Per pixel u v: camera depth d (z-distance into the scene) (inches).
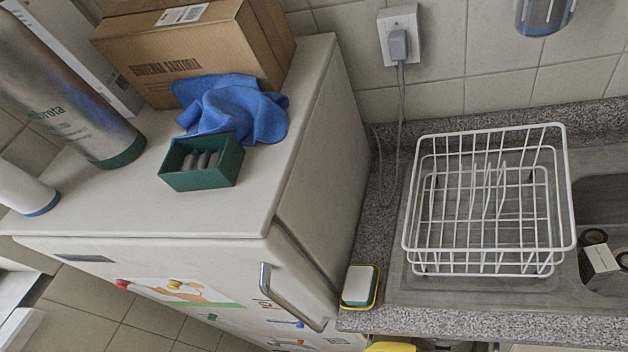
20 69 16.59
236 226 17.06
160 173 17.96
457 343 44.63
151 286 25.99
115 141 20.32
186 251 19.20
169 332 34.58
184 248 18.86
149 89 22.35
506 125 29.85
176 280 23.98
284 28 22.65
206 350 39.47
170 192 19.33
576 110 27.98
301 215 20.35
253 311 29.16
